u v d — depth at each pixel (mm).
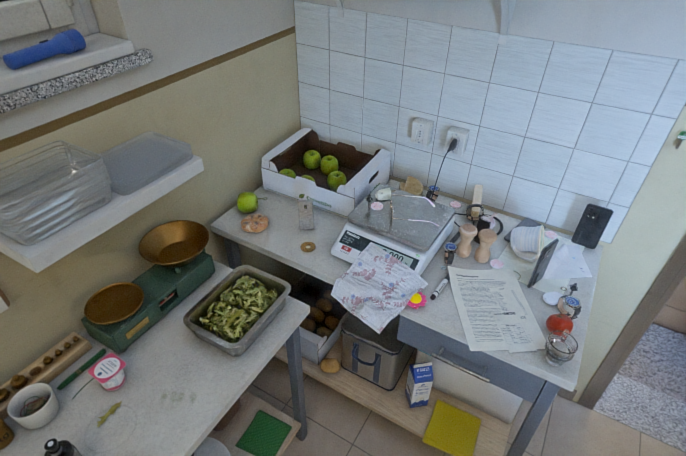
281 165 1776
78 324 1267
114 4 1074
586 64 1258
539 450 1808
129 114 1186
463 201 1706
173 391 1114
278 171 1772
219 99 1452
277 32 1594
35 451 1001
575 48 1251
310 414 1905
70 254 1172
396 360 1657
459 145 1536
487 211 1637
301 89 1811
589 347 1779
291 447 1798
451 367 1663
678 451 1823
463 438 1625
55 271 1152
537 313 1264
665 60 1167
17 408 1045
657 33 1145
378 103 1664
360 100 1696
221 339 1146
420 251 1346
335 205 1579
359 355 1737
